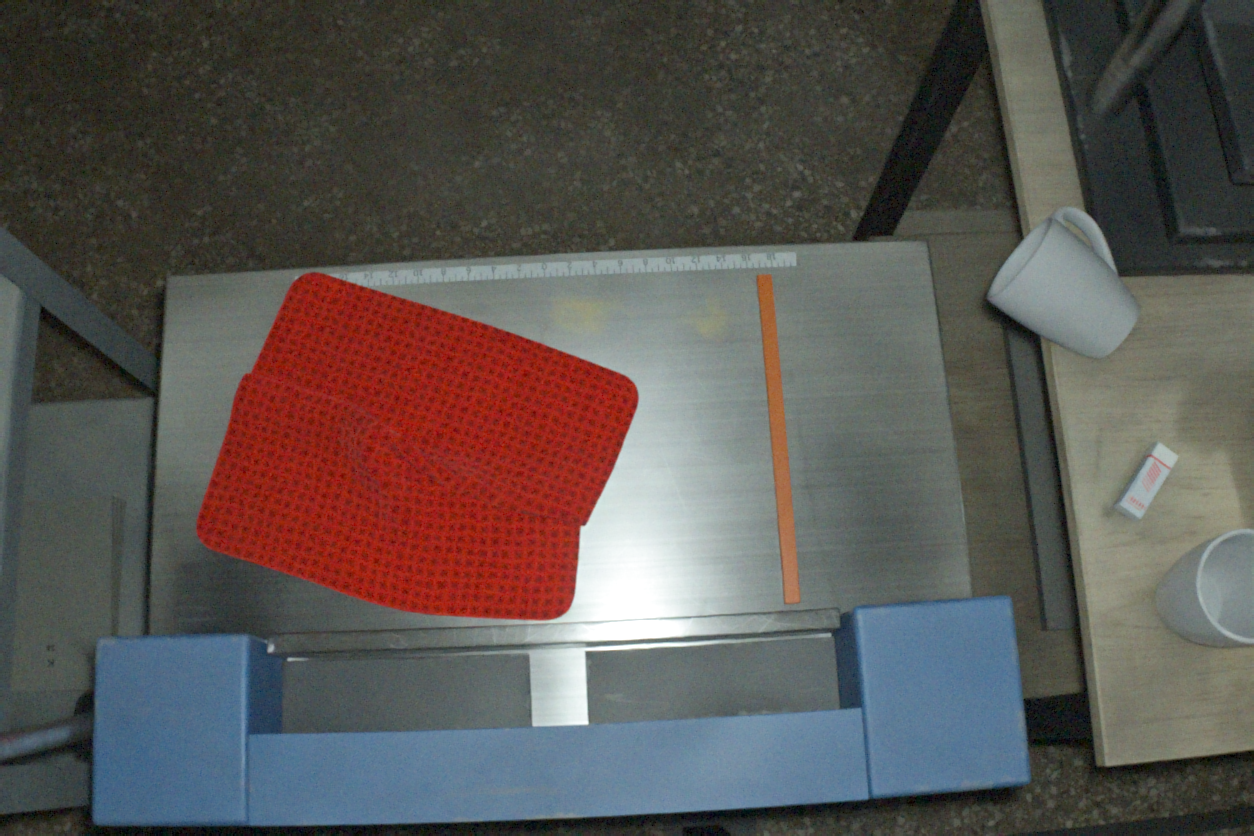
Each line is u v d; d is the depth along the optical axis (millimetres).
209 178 1968
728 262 926
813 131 1997
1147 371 936
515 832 1683
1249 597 847
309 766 733
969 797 1699
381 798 728
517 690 824
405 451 851
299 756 735
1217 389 932
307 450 879
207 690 745
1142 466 902
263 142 1987
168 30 2052
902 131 1446
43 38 2049
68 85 2021
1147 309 951
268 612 849
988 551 1559
